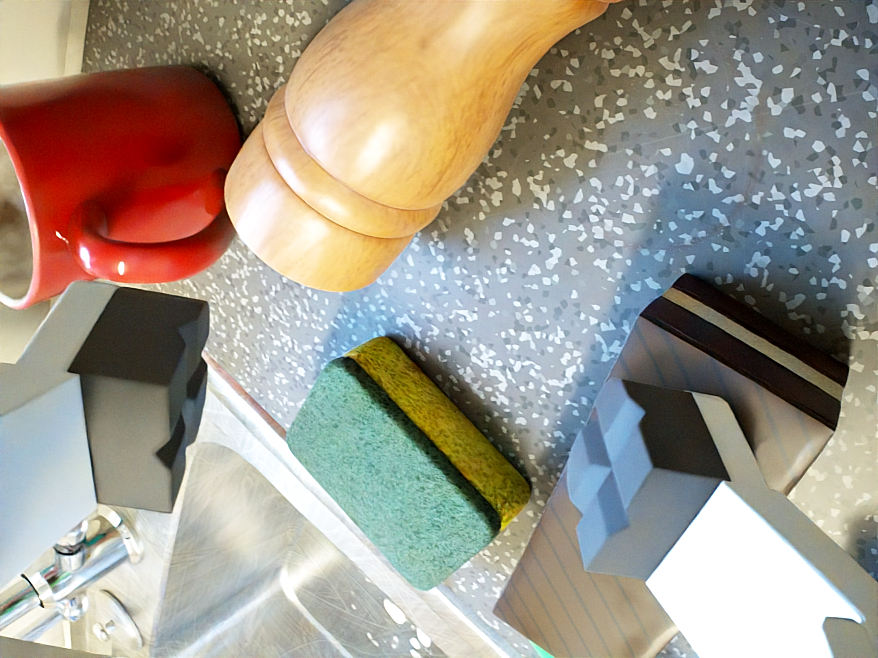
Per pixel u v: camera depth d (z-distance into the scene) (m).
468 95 0.152
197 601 0.598
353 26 0.149
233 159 0.252
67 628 0.775
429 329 0.246
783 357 0.158
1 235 0.247
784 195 0.157
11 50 0.264
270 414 0.326
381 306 0.254
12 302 0.229
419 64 0.146
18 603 0.433
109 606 0.595
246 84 0.242
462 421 0.250
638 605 0.192
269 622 0.707
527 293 0.216
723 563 0.069
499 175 0.202
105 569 0.478
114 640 0.665
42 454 0.058
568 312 0.210
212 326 0.322
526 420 0.239
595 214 0.190
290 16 0.217
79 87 0.208
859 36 0.129
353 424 0.247
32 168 0.189
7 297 0.233
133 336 0.063
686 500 0.070
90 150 0.204
